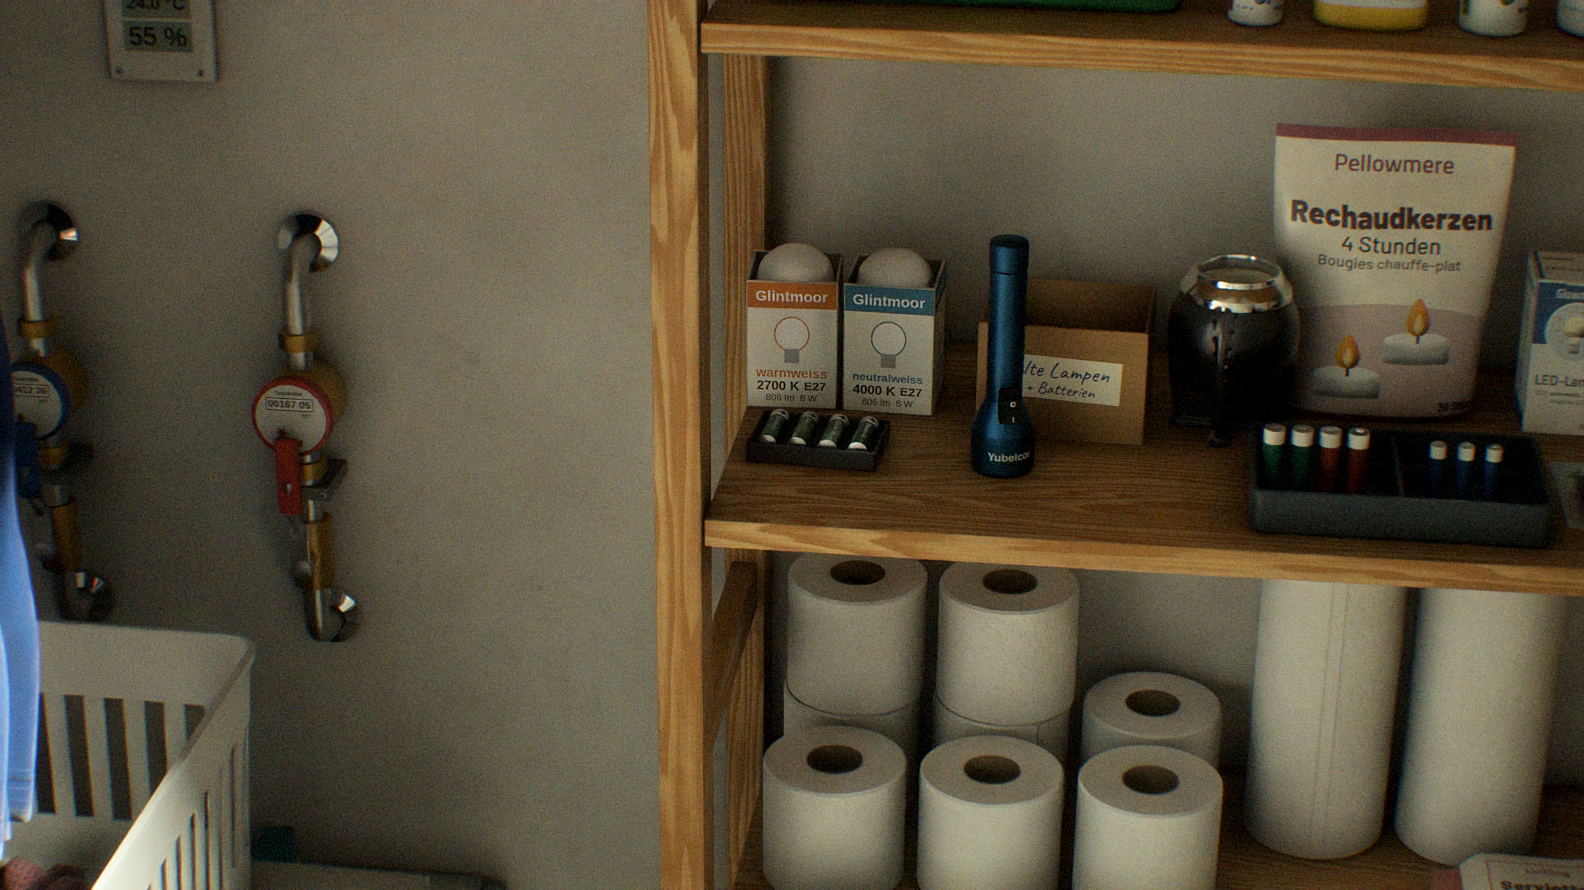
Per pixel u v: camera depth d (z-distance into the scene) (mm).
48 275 2291
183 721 2027
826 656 2172
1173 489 1942
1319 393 2046
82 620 2374
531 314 2246
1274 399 2022
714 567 2310
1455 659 2101
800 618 2179
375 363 2281
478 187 2211
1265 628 2141
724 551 2304
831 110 2148
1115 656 2292
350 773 2435
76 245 2275
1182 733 2161
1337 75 1722
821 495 1932
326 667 2397
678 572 1911
